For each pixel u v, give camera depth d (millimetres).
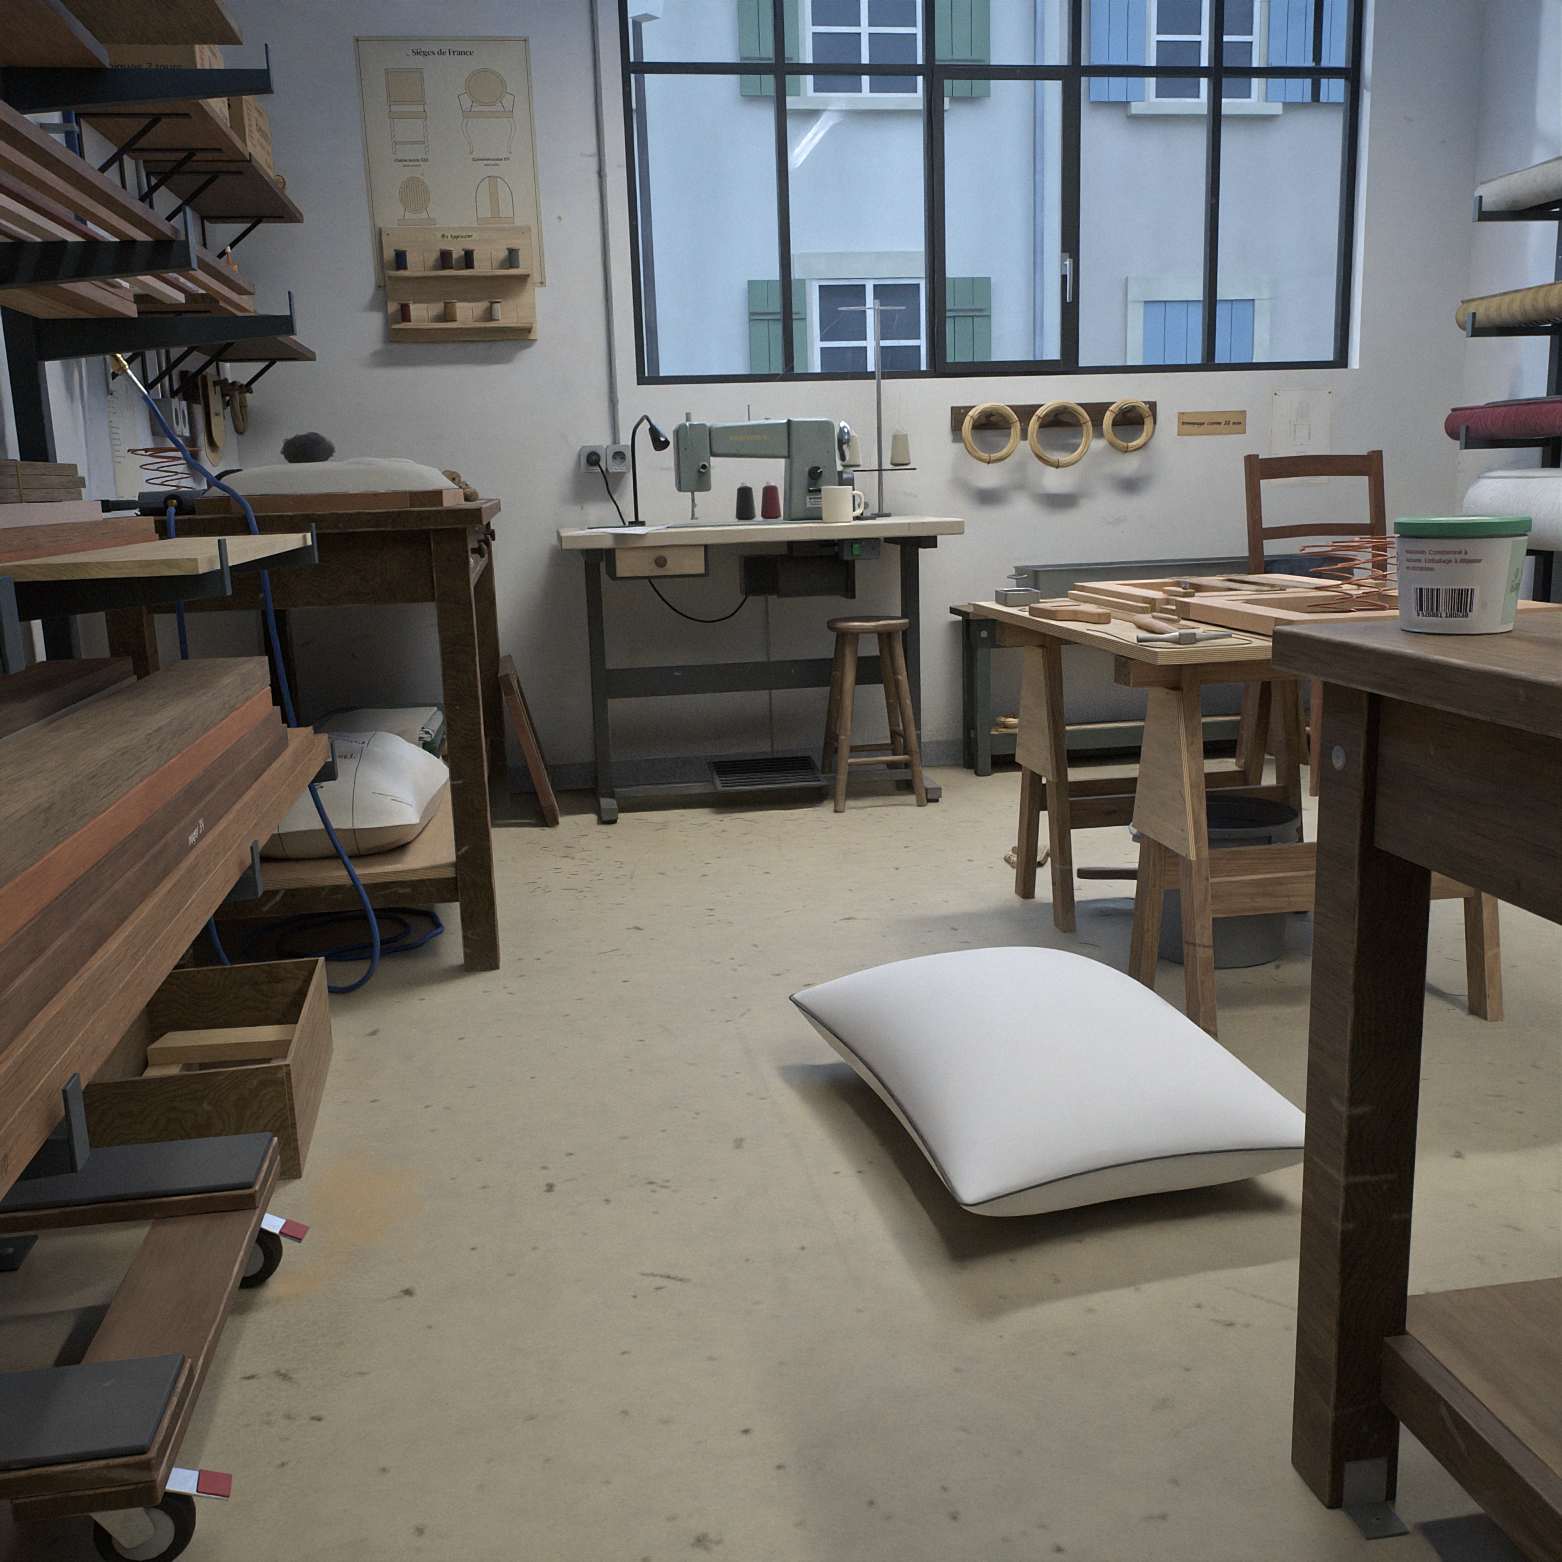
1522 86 4277
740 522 4062
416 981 2745
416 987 2712
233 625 3895
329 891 2730
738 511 4253
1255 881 2324
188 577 1663
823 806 4087
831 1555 1250
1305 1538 1251
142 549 1920
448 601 2652
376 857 2848
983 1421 1420
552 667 4362
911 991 2028
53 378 2533
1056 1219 1797
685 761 4468
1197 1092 1770
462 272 4053
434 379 4157
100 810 1283
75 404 2647
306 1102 2063
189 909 1480
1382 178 4471
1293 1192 1844
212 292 2016
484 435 4207
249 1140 1724
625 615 4366
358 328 4100
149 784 1432
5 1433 1196
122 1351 1361
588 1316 1621
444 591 2648
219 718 1776
